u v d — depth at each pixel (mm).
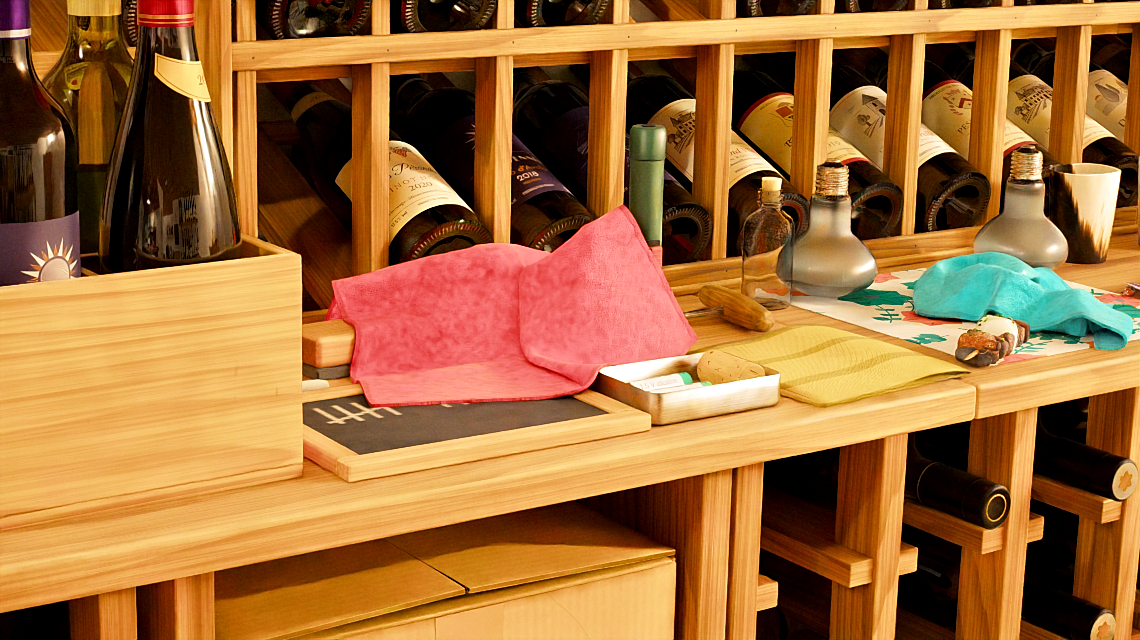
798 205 1726
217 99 1220
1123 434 1584
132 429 1134
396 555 1312
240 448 1176
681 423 1328
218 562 1120
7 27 1087
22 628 1166
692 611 1366
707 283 1688
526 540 1356
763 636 1470
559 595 1302
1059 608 1569
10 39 1089
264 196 1632
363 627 1224
